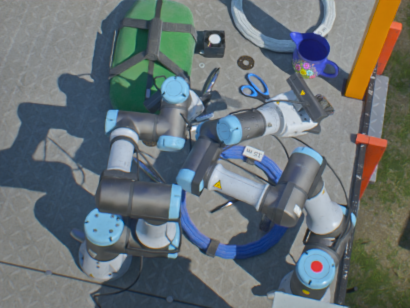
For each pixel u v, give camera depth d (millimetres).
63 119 2575
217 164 2129
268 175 2544
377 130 2939
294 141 2618
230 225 2462
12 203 2427
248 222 2472
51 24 2738
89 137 2554
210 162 2121
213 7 2836
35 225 2402
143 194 2015
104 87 2644
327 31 2797
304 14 2860
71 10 2772
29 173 2478
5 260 2344
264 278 2394
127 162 2100
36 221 2408
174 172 2526
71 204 2444
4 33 2703
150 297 2334
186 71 2606
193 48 2686
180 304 2333
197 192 2121
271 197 2084
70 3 2786
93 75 2661
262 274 2399
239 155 2560
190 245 2420
